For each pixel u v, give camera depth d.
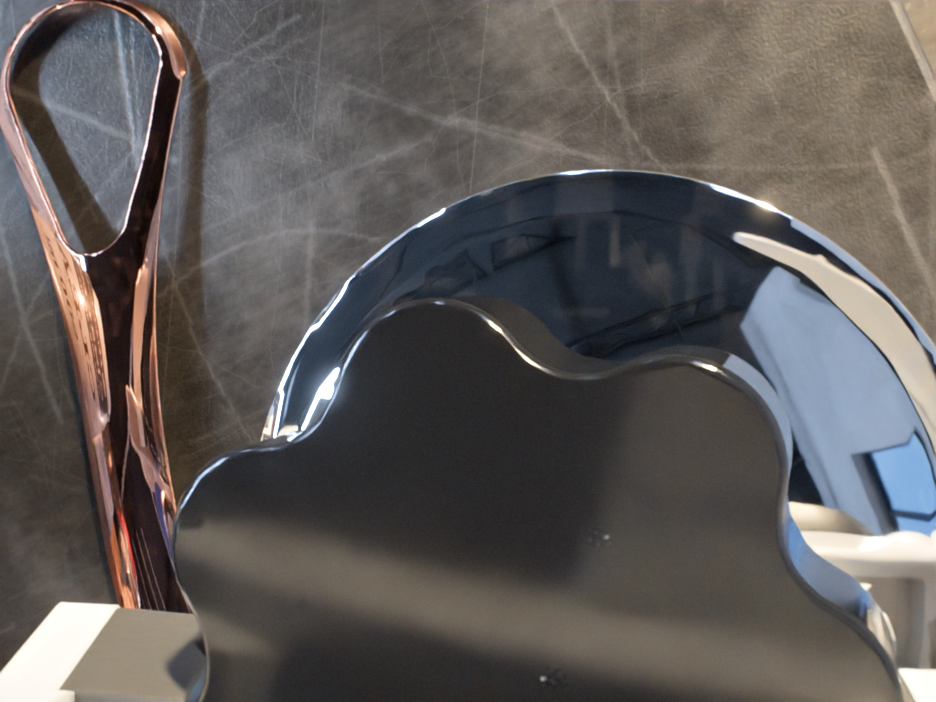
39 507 0.283
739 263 0.115
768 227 0.115
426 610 0.083
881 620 0.084
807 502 0.112
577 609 0.081
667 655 0.079
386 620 0.084
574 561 0.081
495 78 0.248
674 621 0.079
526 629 0.081
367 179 0.257
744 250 0.116
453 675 0.083
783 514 0.078
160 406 0.265
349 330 0.127
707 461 0.078
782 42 0.233
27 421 0.282
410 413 0.083
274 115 0.261
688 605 0.079
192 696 0.096
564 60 0.244
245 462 0.087
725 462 0.078
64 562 0.282
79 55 0.273
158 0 0.267
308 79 0.259
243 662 0.088
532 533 0.081
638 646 0.080
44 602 0.284
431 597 0.083
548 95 0.246
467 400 0.082
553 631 0.081
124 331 0.263
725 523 0.078
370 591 0.084
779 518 0.078
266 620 0.087
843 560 0.112
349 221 0.259
